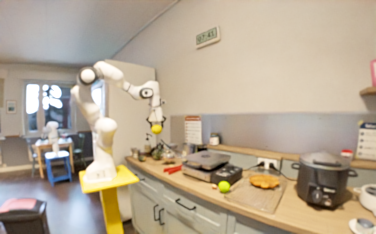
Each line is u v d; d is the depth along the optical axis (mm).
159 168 1109
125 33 2336
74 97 785
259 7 956
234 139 1196
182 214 862
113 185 821
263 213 511
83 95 794
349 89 609
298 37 794
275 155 867
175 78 1699
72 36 2180
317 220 400
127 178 931
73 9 1536
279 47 895
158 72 1937
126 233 1444
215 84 1315
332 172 437
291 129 874
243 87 1124
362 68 543
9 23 1411
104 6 1597
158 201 1049
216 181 785
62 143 2949
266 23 938
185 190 815
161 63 1885
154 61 2000
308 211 462
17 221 885
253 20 1007
